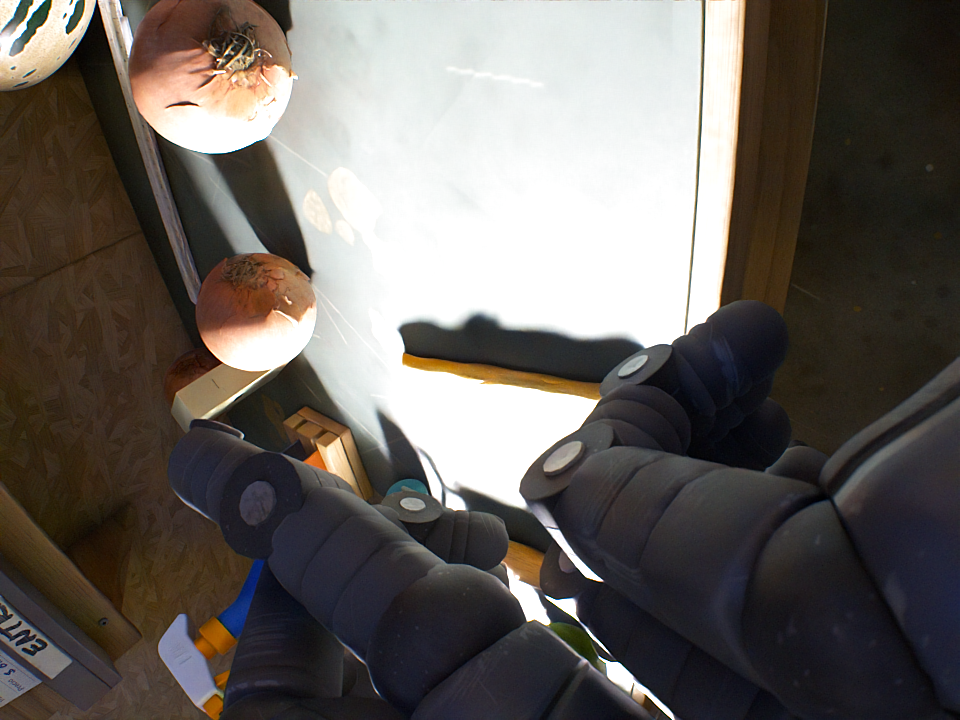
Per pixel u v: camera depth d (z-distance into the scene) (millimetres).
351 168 261
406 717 60
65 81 398
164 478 584
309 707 60
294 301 308
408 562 69
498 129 200
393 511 116
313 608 71
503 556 121
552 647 62
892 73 700
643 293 202
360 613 66
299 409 471
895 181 778
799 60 647
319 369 402
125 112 386
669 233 182
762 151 744
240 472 81
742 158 164
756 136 175
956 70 643
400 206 255
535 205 210
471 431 322
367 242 285
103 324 488
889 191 792
